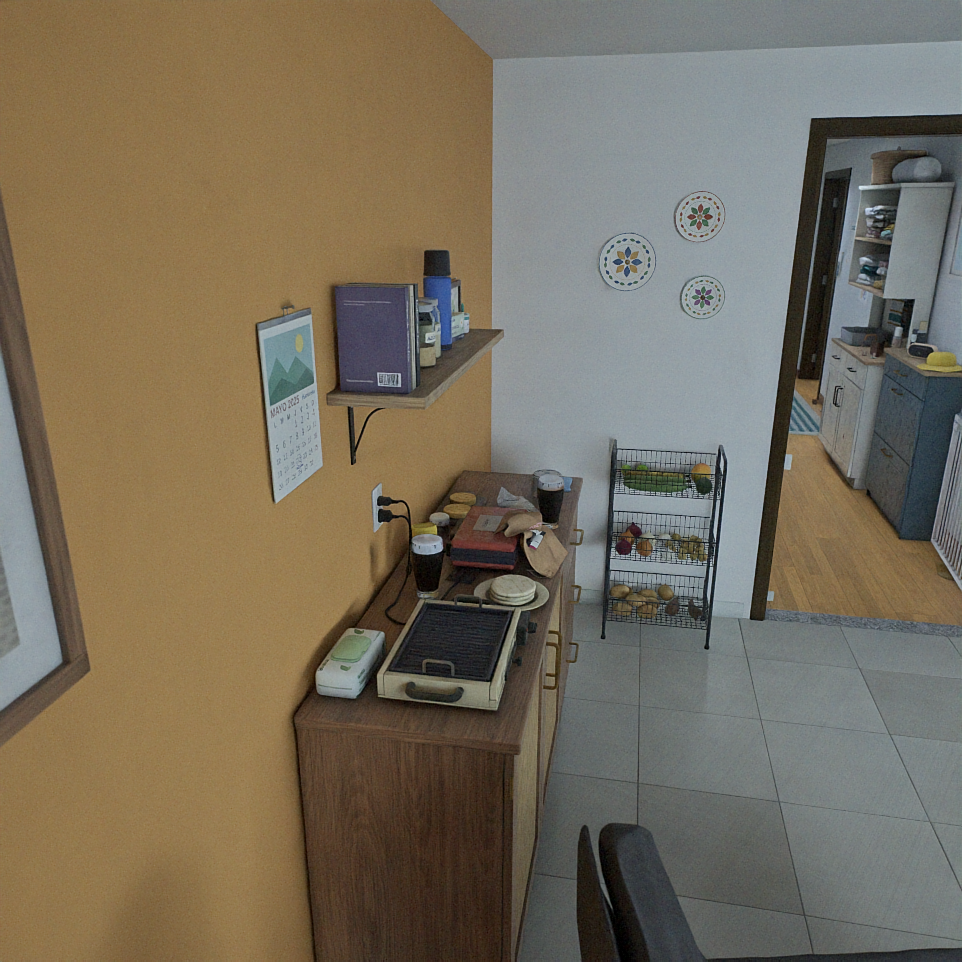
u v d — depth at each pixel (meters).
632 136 3.244
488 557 2.224
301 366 1.560
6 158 0.829
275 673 1.554
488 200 3.345
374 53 1.885
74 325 0.942
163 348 1.120
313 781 1.672
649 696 3.206
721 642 3.602
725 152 3.198
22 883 0.918
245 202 1.323
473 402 3.299
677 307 3.421
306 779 1.674
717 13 2.487
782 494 5.436
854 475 5.501
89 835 1.029
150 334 1.089
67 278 0.926
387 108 2.001
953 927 2.190
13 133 0.836
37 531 0.893
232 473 1.336
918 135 3.069
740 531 3.682
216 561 1.302
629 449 3.616
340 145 1.713
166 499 1.151
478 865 1.658
